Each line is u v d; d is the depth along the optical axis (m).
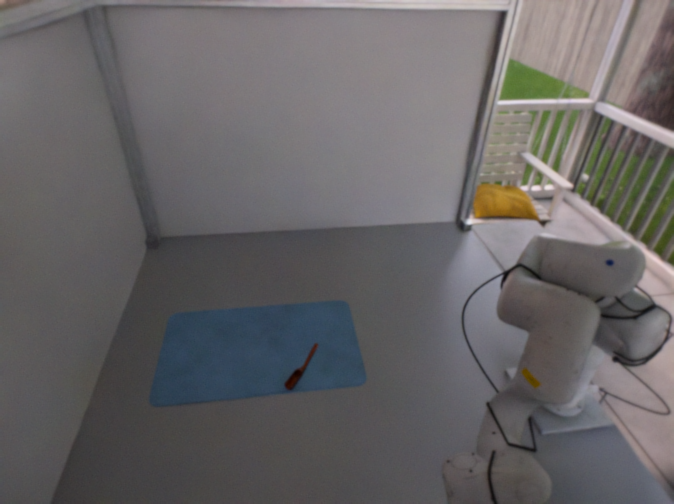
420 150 1.598
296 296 1.397
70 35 1.080
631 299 0.786
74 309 1.013
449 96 1.493
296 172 1.579
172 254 1.569
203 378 1.122
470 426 1.029
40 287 0.876
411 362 1.185
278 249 1.612
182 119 1.411
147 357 1.176
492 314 1.351
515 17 1.334
